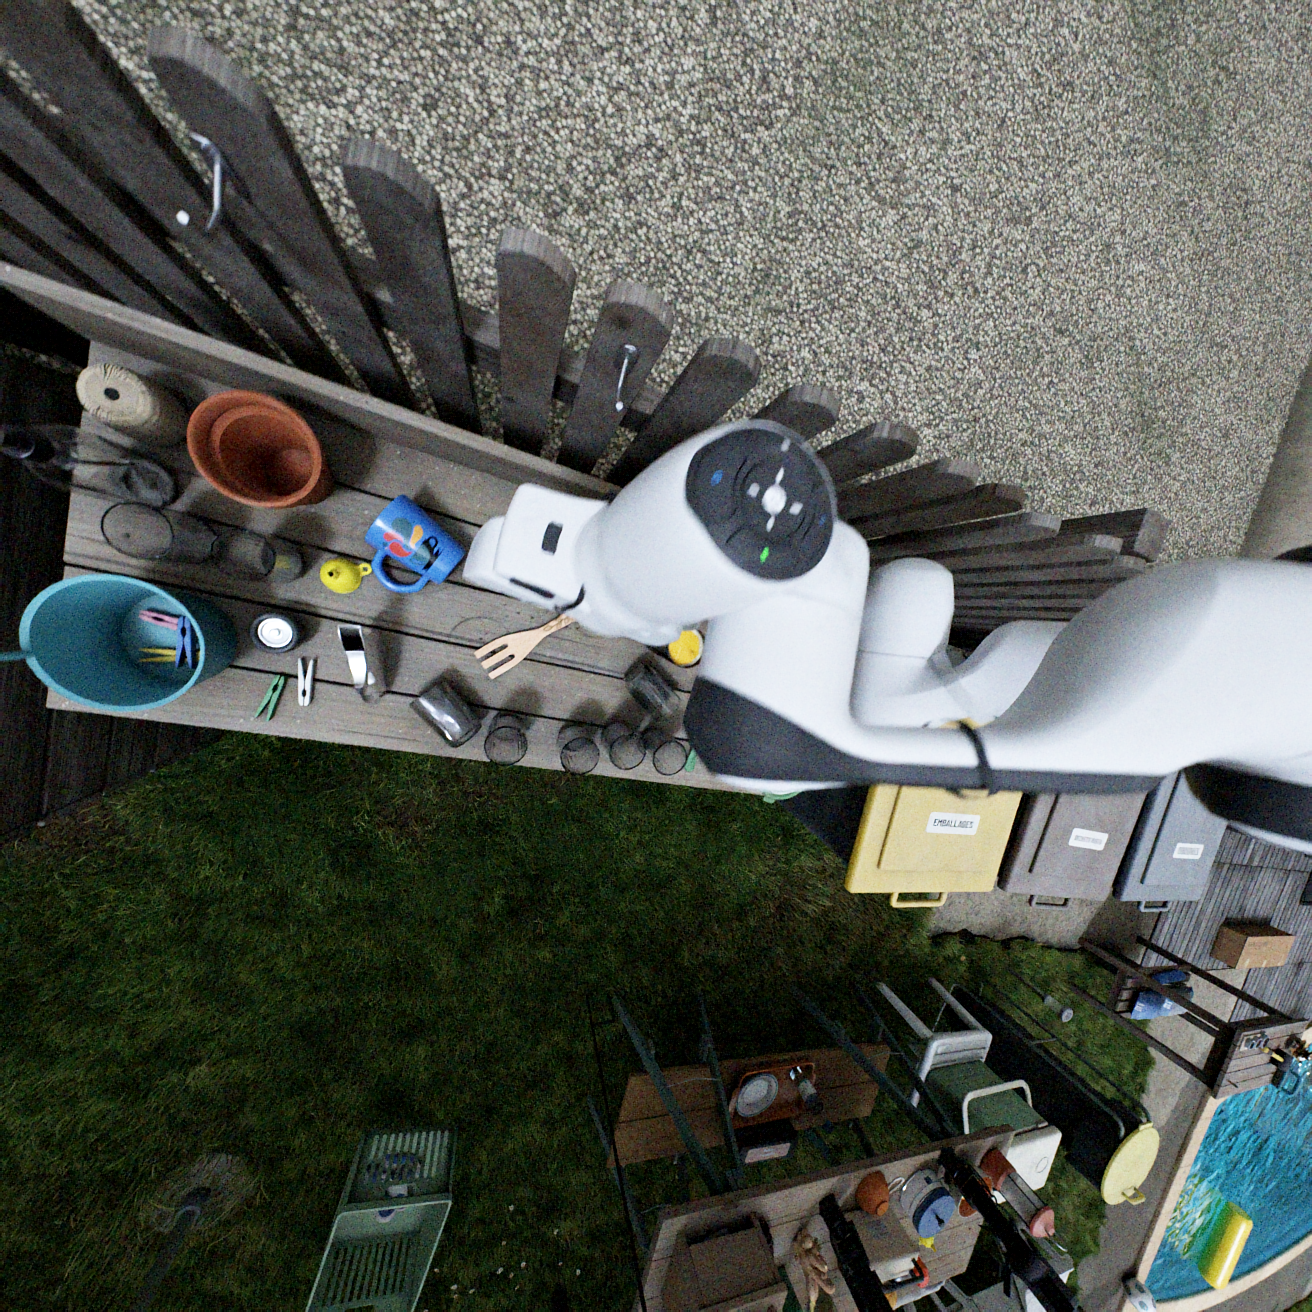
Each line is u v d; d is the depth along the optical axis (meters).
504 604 0.736
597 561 0.254
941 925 2.517
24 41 0.303
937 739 0.236
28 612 0.482
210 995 1.405
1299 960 4.388
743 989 2.129
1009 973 2.827
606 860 1.779
